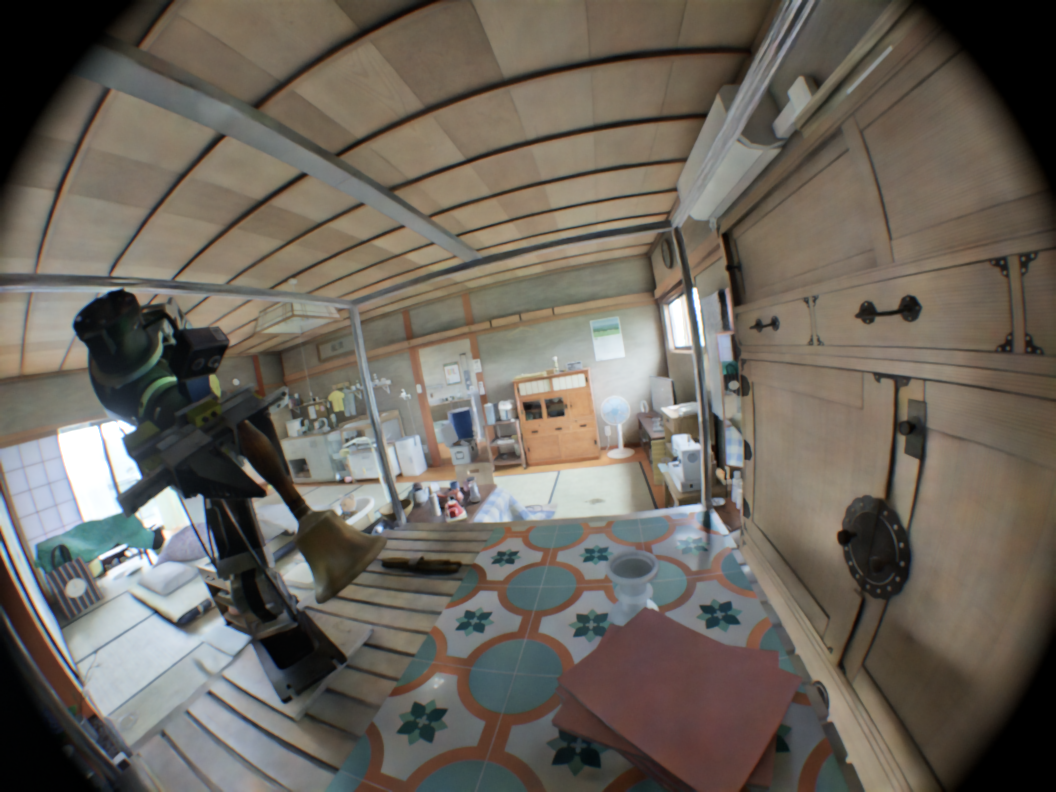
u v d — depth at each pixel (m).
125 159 0.553
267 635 0.382
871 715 0.244
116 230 0.827
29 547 1.199
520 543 0.771
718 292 1.696
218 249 1.450
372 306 3.960
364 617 0.552
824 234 0.371
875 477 0.317
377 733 0.304
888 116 0.170
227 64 0.476
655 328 3.855
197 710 0.283
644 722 0.250
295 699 0.336
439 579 0.679
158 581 1.687
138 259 1.117
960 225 0.142
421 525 0.956
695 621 0.424
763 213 0.523
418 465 4.598
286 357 5.117
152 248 1.108
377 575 0.703
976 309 0.149
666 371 3.927
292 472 5.077
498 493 2.395
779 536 0.631
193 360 0.196
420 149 1.246
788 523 0.590
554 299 4.039
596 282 3.893
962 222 0.139
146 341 0.191
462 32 0.659
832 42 0.401
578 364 3.966
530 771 0.251
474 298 4.242
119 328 0.156
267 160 0.966
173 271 1.421
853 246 0.318
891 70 0.132
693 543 0.624
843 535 0.363
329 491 4.371
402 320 4.512
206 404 0.220
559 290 4.004
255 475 5.164
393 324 4.553
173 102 0.122
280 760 0.243
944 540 0.200
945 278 0.176
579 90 1.002
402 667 0.426
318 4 0.427
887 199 0.222
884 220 0.236
